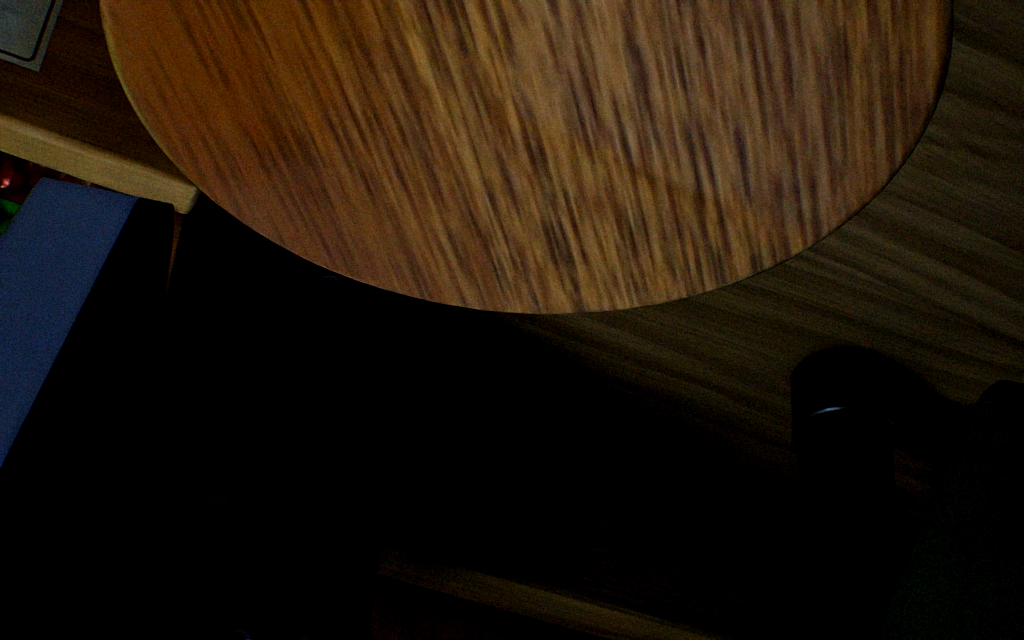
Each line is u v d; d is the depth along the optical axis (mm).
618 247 216
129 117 315
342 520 363
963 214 398
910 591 95
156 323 87
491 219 214
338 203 213
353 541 363
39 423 62
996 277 417
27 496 58
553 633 466
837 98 191
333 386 386
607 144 200
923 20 180
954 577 89
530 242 217
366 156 205
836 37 183
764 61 187
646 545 467
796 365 454
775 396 467
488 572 439
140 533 424
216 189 212
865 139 196
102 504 79
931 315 432
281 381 391
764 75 189
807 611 408
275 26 188
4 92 305
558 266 220
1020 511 82
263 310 451
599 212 211
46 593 66
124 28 190
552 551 451
